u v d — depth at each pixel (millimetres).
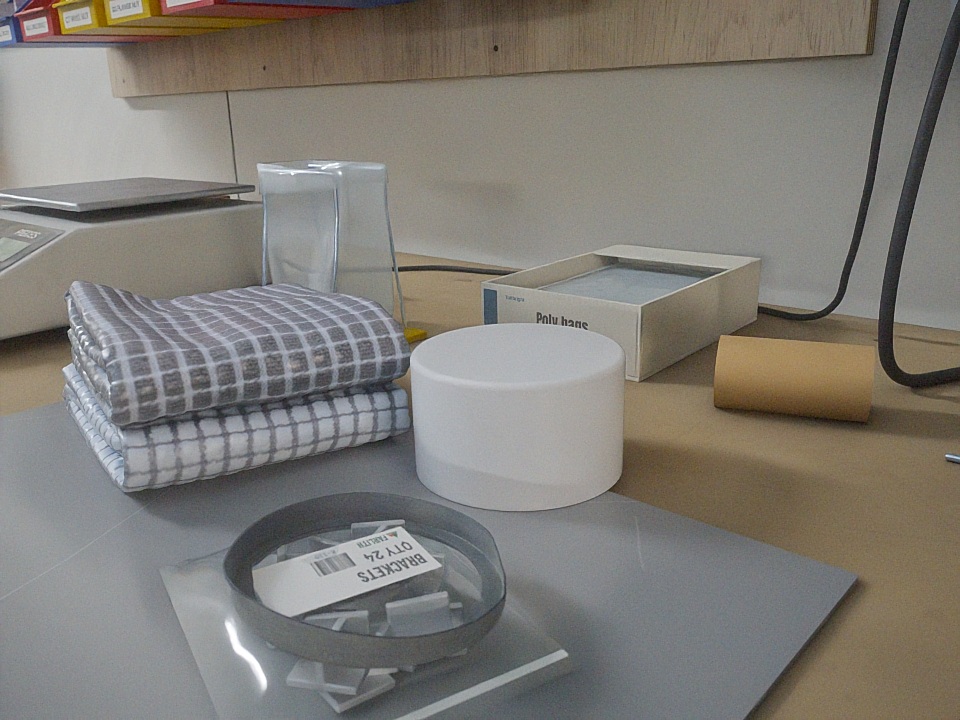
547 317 555
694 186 735
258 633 240
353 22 950
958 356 554
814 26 617
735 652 261
